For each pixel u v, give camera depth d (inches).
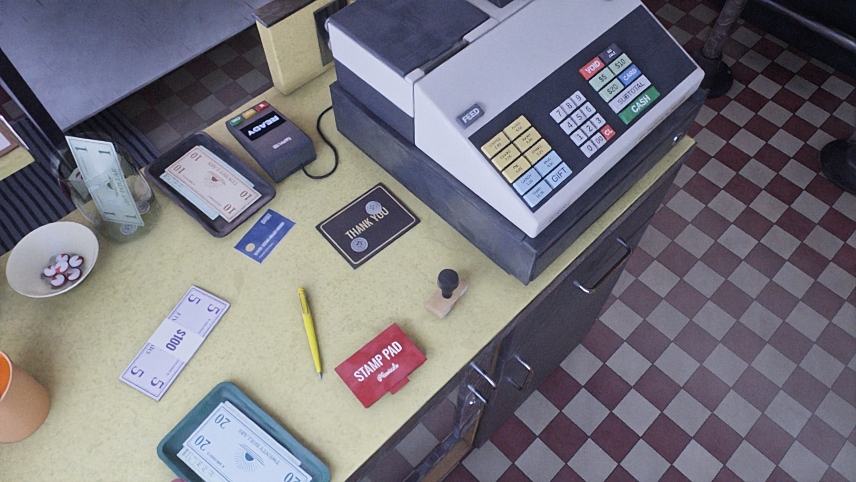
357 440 30.95
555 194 31.50
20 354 33.17
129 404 31.81
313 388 32.32
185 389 32.24
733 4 83.56
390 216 37.79
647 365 71.15
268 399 32.00
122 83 81.06
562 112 32.68
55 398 31.94
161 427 31.21
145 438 30.92
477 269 36.09
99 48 84.47
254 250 36.60
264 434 30.78
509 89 32.48
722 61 96.46
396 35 32.68
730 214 82.17
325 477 29.50
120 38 85.53
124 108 91.17
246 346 33.50
